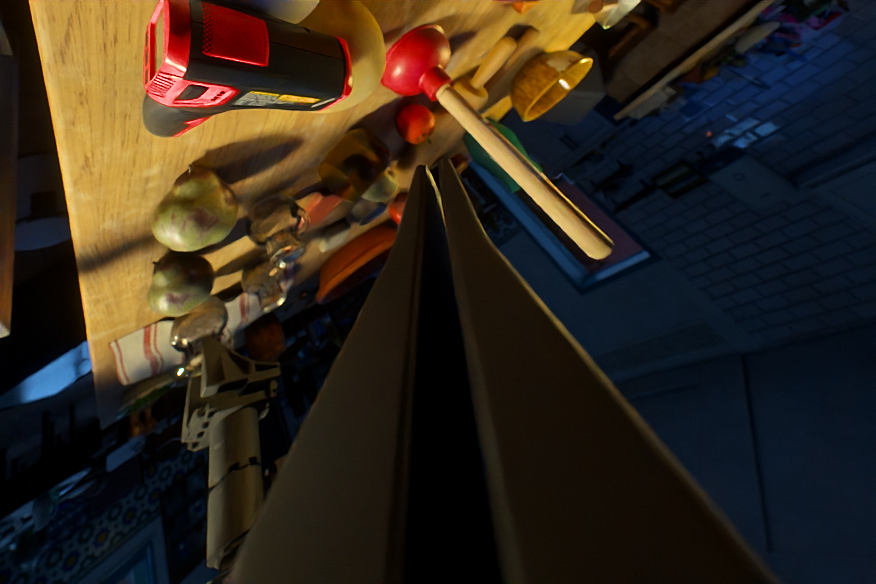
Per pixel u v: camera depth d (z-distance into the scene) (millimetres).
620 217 3526
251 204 442
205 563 4128
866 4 2473
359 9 245
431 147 552
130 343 554
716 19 1768
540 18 519
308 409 5572
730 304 3006
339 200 580
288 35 159
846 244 2550
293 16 172
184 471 4539
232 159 346
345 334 3044
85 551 3845
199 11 129
